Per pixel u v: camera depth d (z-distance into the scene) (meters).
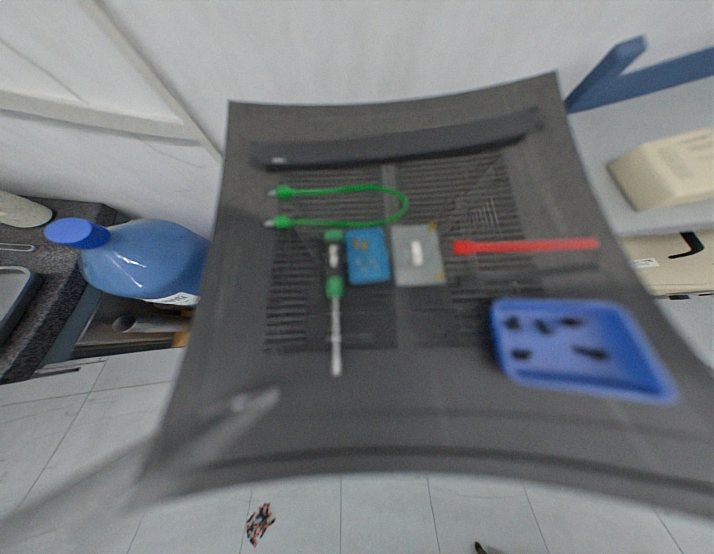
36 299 0.506
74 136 0.438
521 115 0.275
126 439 1.202
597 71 0.327
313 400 0.190
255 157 0.265
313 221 0.245
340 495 1.095
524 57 0.328
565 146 0.276
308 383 0.194
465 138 0.269
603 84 0.331
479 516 1.077
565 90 0.376
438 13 0.281
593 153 0.333
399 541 1.052
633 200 0.302
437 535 1.058
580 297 0.217
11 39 0.336
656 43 0.353
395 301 0.218
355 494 1.095
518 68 0.337
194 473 0.180
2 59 0.356
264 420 0.186
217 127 0.389
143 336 0.815
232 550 1.061
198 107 0.364
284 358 0.202
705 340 0.597
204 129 0.394
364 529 1.062
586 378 0.190
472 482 1.109
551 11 0.299
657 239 0.518
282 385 0.194
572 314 0.208
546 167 0.268
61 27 0.315
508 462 0.179
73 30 0.315
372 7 0.272
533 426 0.183
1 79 0.378
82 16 0.303
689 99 0.349
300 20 0.279
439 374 0.195
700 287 0.483
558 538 1.069
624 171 0.310
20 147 0.477
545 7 0.295
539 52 0.328
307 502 1.092
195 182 0.513
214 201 0.576
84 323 0.545
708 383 0.195
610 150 0.333
